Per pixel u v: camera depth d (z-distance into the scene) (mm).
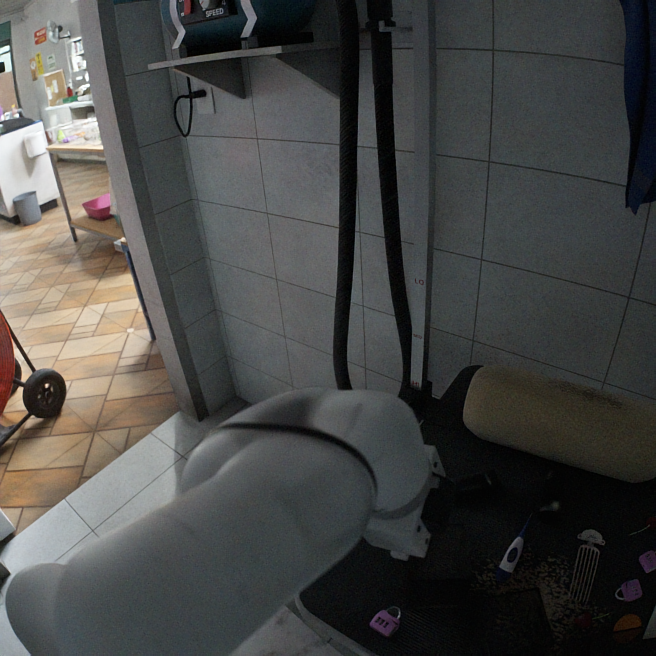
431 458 424
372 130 948
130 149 1219
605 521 606
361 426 329
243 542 200
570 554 573
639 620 445
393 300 1030
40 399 1731
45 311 2579
